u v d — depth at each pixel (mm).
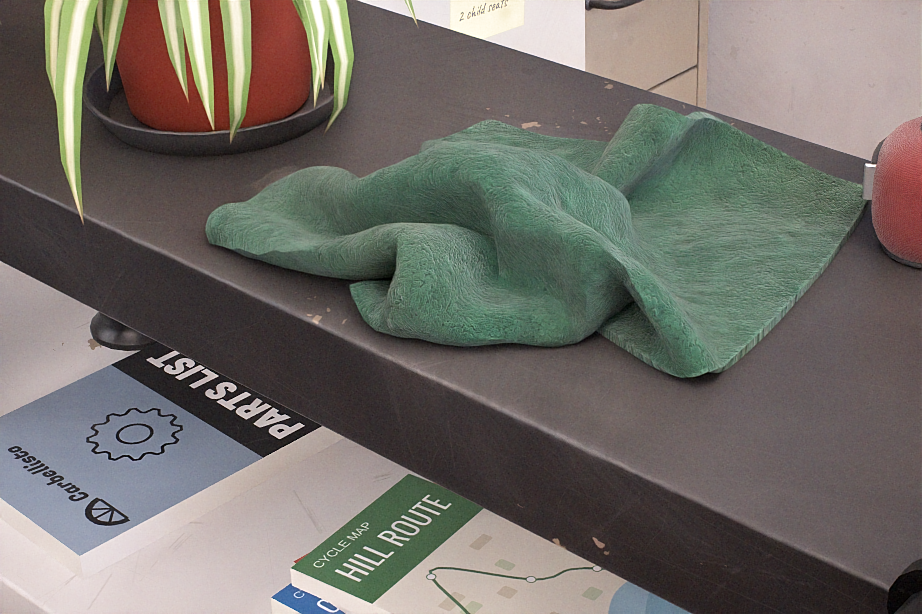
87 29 775
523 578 962
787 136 891
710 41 2786
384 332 742
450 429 725
